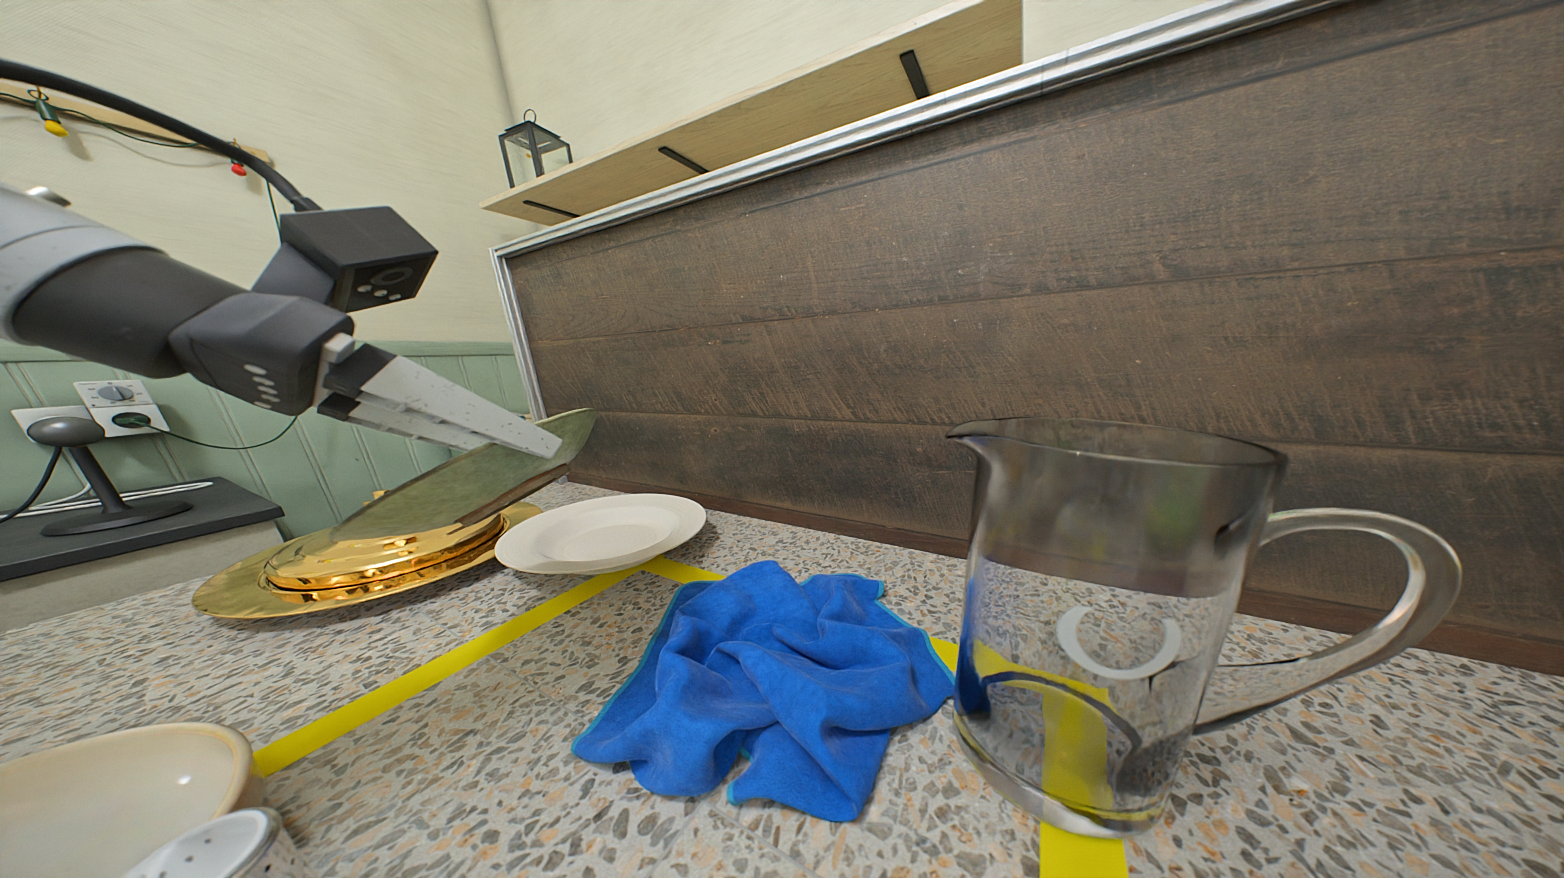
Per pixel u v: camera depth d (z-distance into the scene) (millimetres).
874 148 386
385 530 236
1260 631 331
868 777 218
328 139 973
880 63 655
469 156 1214
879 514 502
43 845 206
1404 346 268
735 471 601
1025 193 341
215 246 855
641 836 206
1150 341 329
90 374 753
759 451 567
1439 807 204
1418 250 254
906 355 428
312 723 281
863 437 481
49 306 137
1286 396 301
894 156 380
